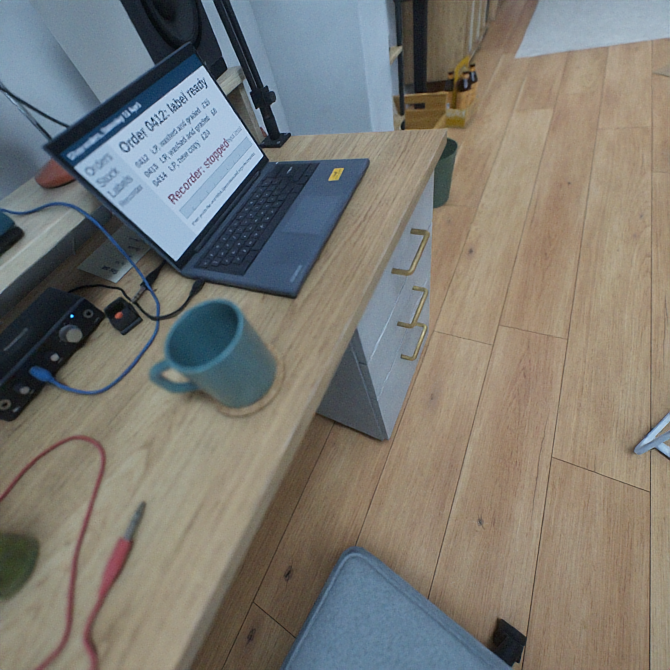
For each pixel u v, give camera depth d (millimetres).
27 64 589
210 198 541
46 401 443
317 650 428
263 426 332
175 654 245
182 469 330
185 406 374
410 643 409
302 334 387
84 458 371
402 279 605
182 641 248
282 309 420
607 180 1347
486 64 2241
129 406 397
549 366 989
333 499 943
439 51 1874
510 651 629
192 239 518
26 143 613
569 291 1111
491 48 2364
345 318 383
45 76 613
